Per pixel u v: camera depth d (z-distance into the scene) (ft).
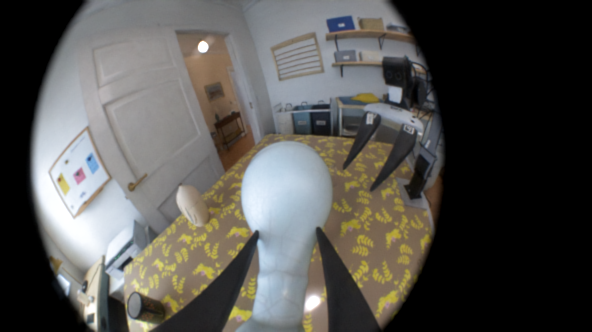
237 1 3.098
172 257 1.180
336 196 1.096
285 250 0.249
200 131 3.329
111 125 1.294
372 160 1.093
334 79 3.422
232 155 9.579
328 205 0.299
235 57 4.384
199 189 3.271
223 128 10.760
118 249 1.298
